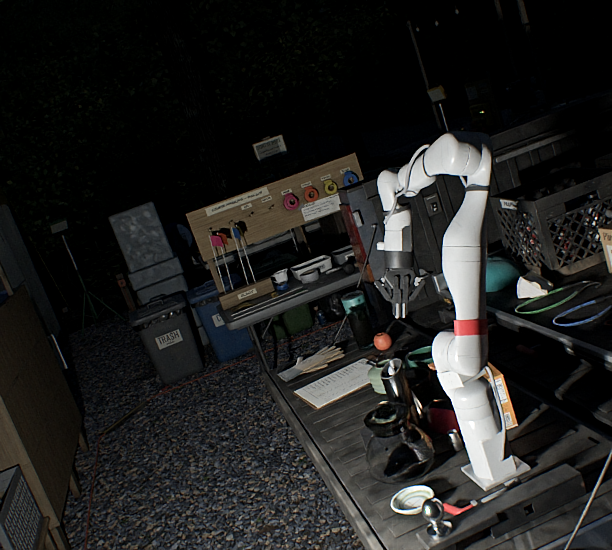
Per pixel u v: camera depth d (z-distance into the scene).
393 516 1.596
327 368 2.627
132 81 18.845
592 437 1.632
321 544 3.081
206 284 6.257
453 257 1.513
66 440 4.454
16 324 4.338
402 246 1.808
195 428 4.852
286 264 6.043
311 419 2.239
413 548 1.458
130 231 6.500
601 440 1.608
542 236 2.394
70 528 4.040
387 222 1.825
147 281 6.589
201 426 4.856
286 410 2.390
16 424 3.554
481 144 1.498
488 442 1.561
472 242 1.500
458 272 1.508
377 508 1.647
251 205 4.635
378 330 2.847
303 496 3.514
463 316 1.506
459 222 1.519
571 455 1.586
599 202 2.414
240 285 5.980
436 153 1.538
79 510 4.220
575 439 1.647
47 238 11.531
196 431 4.821
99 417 5.797
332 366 2.630
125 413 5.686
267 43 12.914
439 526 1.382
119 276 9.461
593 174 2.569
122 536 3.746
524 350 2.061
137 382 6.396
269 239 6.668
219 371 5.914
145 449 4.820
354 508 1.681
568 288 2.304
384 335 2.598
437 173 1.560
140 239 6.529
